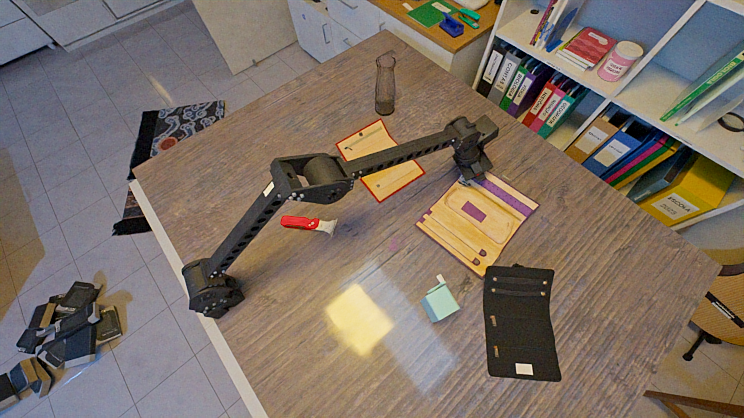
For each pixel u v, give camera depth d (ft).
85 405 4.180
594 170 4.089
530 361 2.265
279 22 7.189
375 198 2.958
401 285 2.569
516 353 2.293
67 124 6.674
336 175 1.751
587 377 2.229
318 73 3.826
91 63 7.648
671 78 3.414
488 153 3.202
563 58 3.559
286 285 2.583
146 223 5.423
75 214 5.608
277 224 2.852
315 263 2.670
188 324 4.672
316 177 1.741
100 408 4.162
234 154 3.246
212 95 7.016
